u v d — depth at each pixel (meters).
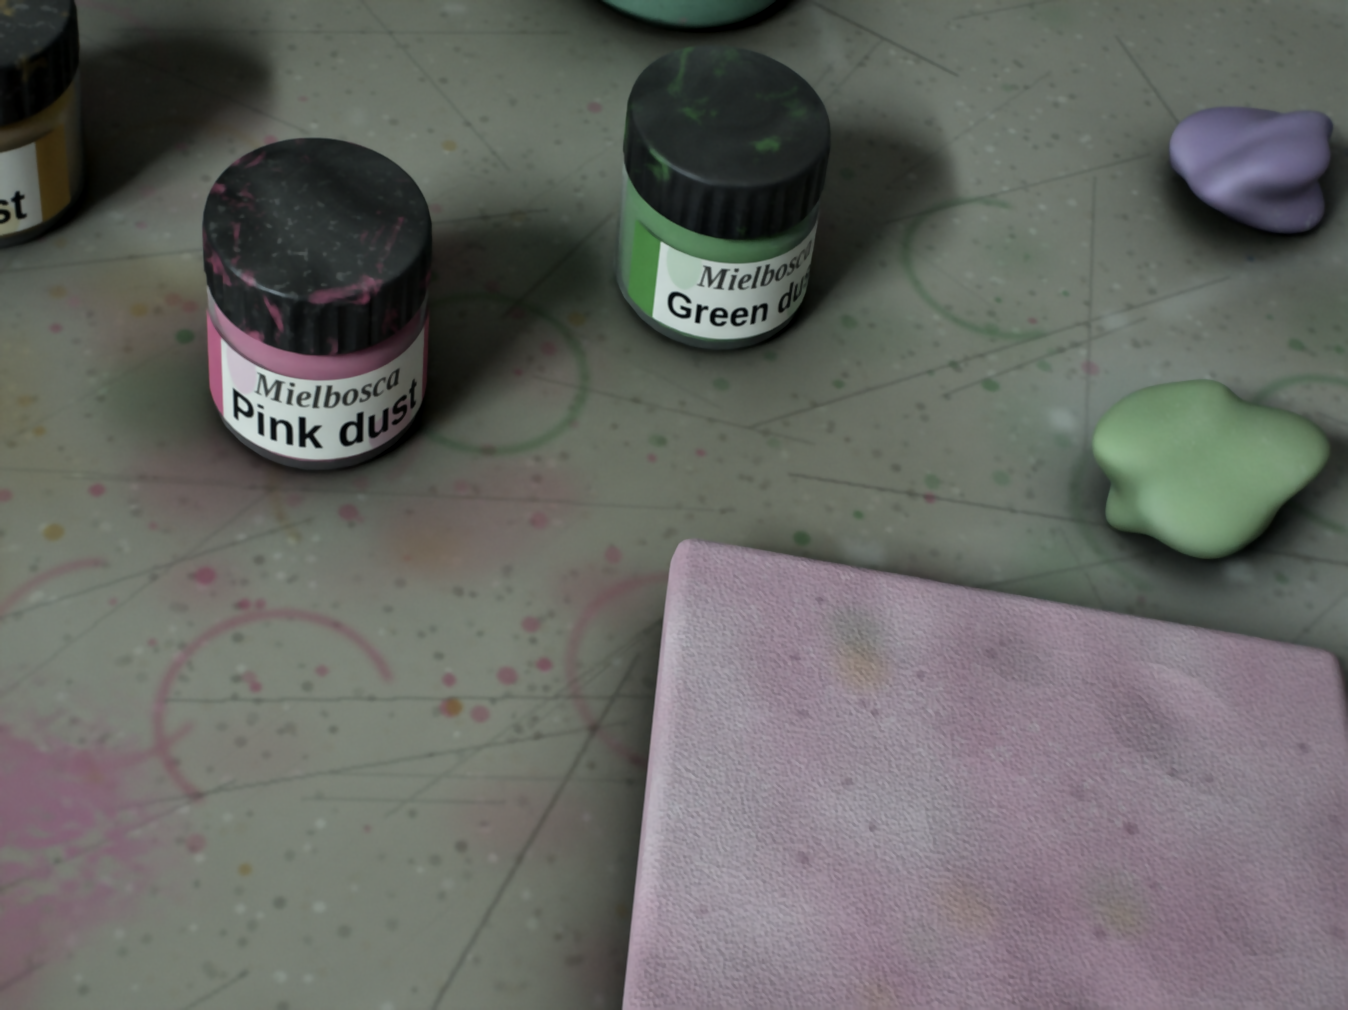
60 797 0.348
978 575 0.406
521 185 0.465
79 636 0.371
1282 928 0.338
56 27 0.418
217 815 0.351
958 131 0.497
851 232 0.468
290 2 0.498
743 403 0.429
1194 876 0.342
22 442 0.399
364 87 0.480
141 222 0.442
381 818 0.354
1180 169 0.485
